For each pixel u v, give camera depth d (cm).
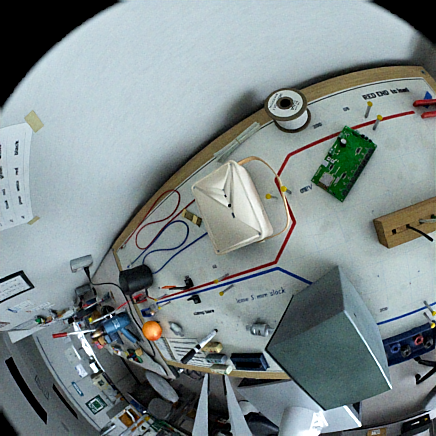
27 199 13.2
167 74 12.6
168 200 40.0
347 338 14.2
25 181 10.1
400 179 18.5
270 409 57.3
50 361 235.5
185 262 42.3
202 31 7.1
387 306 24.1
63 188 20.1
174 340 55.8
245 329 39.2
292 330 18.5
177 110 20.8
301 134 23.7
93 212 35.7
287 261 30.8
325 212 25.8
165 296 50.4
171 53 9.3
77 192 24.5
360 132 19.2
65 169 16.8
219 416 200.0
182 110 21.3
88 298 132.5
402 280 22.0
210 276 39.7
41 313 98.4
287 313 25.2
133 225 50.0
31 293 45.4
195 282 42.4
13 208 10.6
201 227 37.3
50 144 10.0
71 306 187.0
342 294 16.9
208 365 50.9
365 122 18.1
